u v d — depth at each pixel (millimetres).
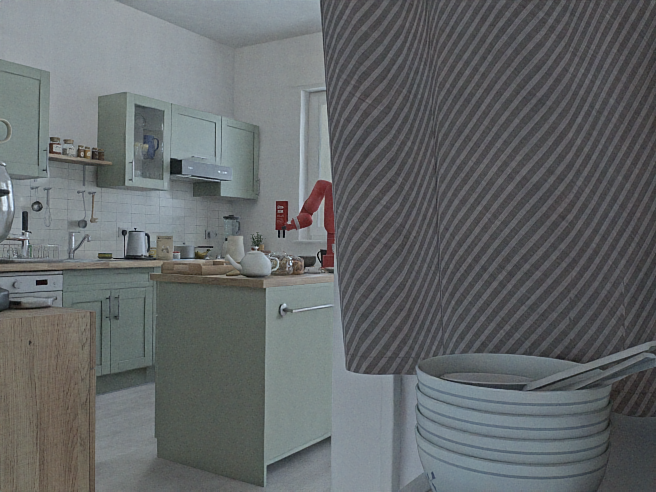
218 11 5148
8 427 1406
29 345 1448
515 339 446
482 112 461
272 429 2761
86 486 1586
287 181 5810
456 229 472
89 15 4733
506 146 452
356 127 516
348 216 516
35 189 4325
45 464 1487
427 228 502
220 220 6021
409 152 516
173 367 2996
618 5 406
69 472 1543
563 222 444
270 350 2740
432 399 357
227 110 6086
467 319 469
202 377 2896
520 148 449
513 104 451
